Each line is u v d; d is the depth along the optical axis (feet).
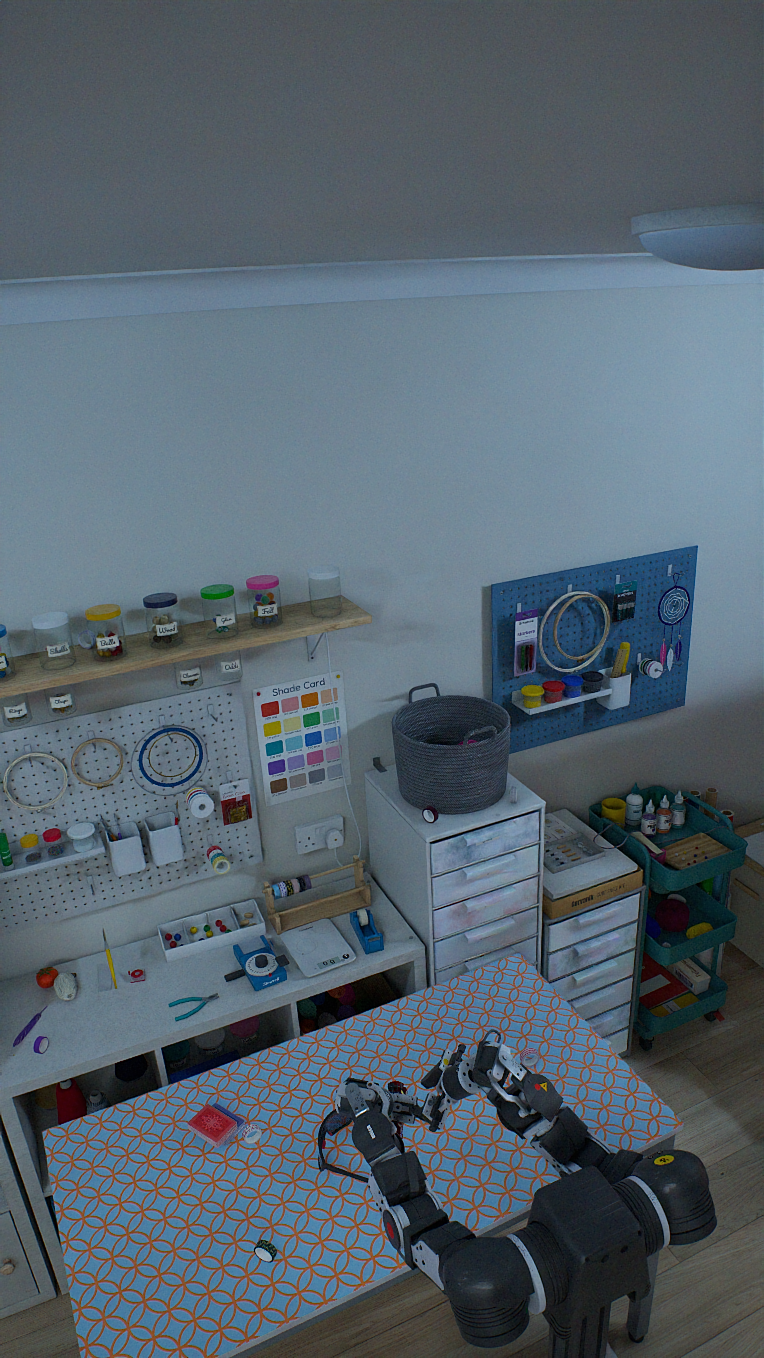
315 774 8.385
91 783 7.332
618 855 8.852
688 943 9.122
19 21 0.909
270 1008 7.389
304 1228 5.432
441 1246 3.937
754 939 10.656
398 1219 4.304
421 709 8.337
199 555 7.237
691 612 9.567
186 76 1.185
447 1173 5.739
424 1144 5.955
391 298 7.141
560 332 7.894
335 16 0.973
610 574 8.934
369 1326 7.189
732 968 10.851
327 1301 5.001
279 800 8.319
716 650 10.040
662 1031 9.470
